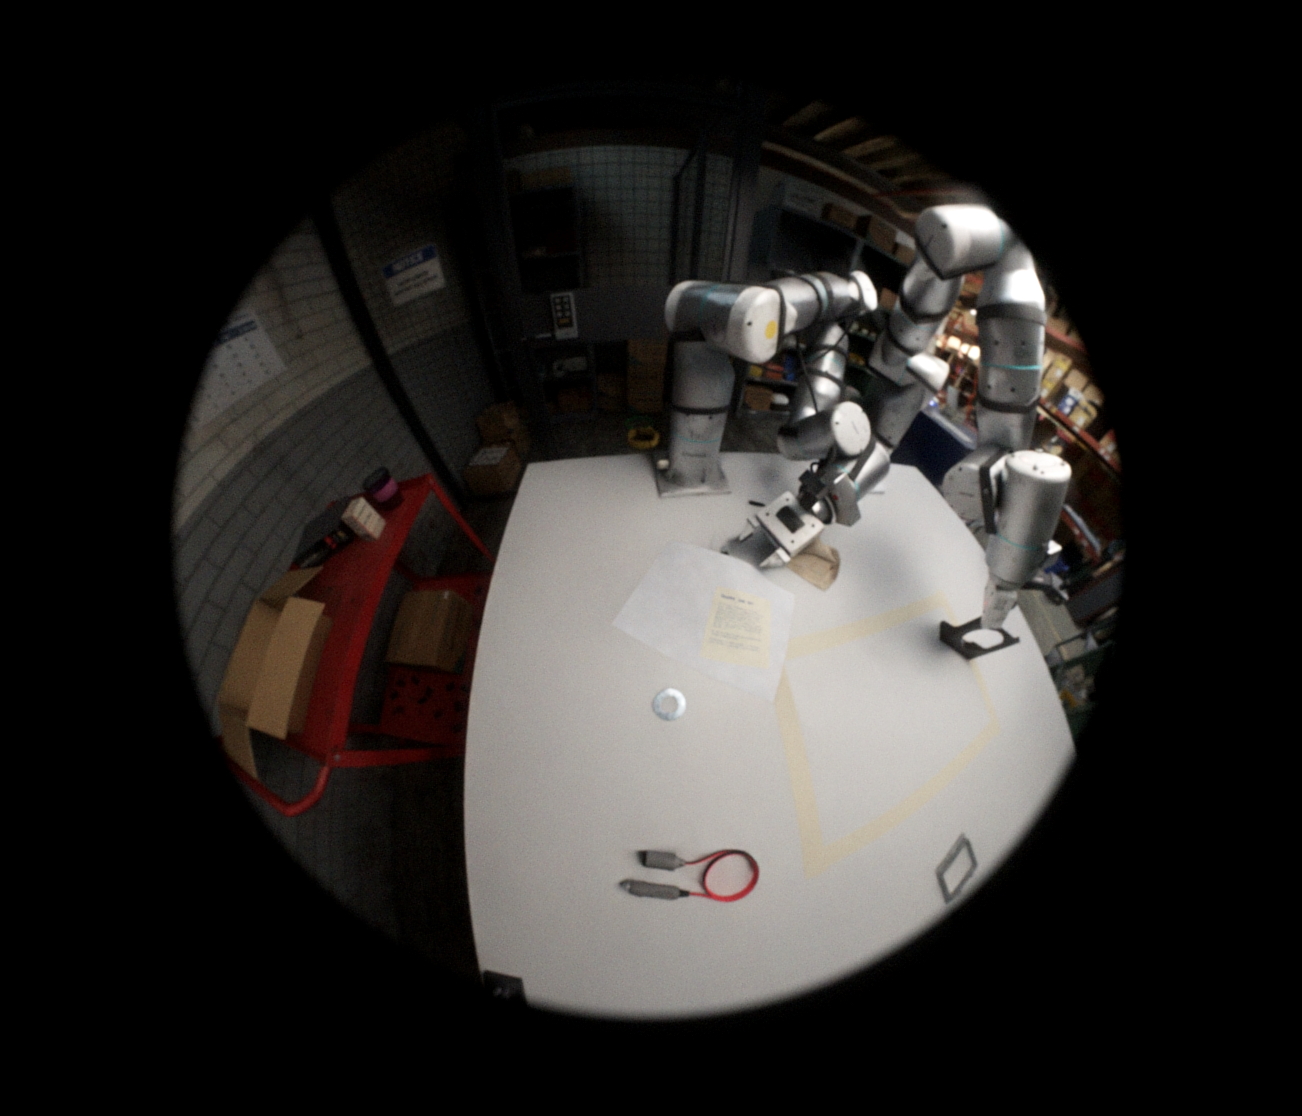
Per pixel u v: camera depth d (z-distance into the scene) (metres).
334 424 0.603
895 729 0.274
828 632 0.396
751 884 0.163
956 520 0.600
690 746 0.299
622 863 0.195
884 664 0.348
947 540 0.538
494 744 0.284
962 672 0.305
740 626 0.398
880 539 0.532
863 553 0.505
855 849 0.169
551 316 0.839
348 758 0.226
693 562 0.462
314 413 0.496
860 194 0.777
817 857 0.176
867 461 0.361
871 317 1.822
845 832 0.191
